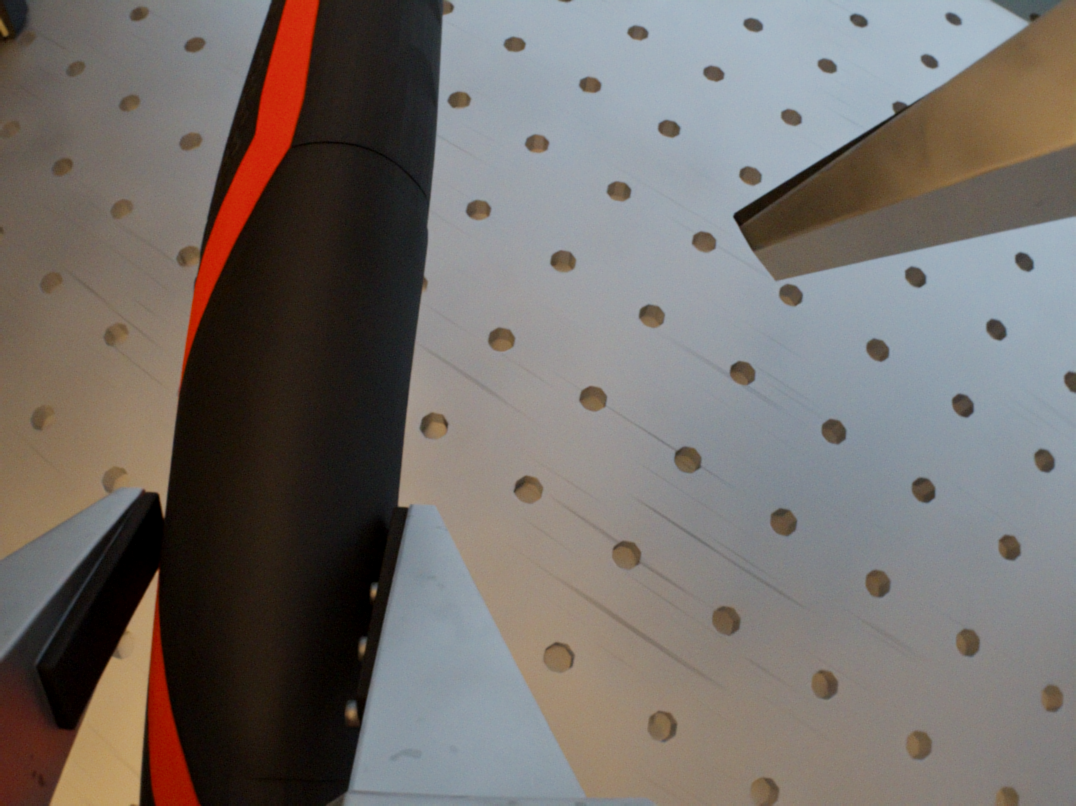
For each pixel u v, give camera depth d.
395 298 0.113
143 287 0.383
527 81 0.442
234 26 0.447
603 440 0.370
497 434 0.368
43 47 0.437
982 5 0.497
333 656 0.090
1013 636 0.347
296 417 0.097
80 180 0.404
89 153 0.410
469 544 0.349
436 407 0.371
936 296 0.409
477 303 0.391
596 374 0.381
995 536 0.364
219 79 0.432
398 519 0.101
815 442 0.376
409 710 0.068
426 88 0.132
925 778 0.323
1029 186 0.074
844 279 0.409
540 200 0.414
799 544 0.358
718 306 0.398
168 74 0.432
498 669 0.074
